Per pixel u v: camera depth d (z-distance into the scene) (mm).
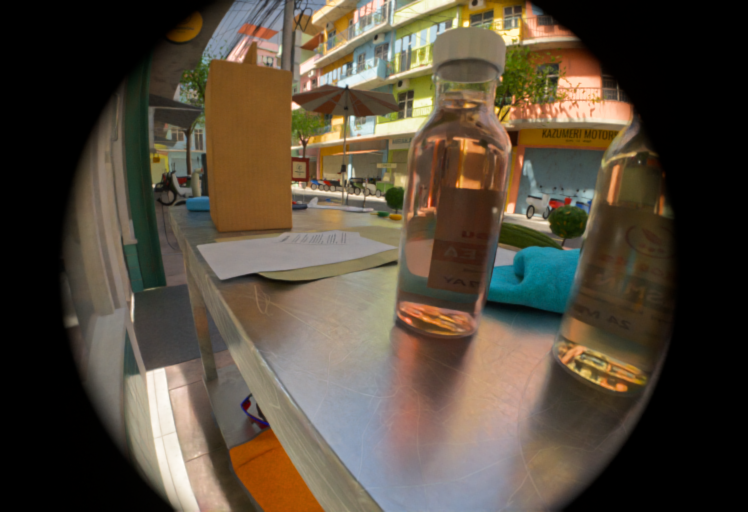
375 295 211
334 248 342
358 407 105
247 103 368
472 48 116
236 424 715
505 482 75
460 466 82
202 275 251
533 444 89
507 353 145
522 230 392
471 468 81
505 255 350
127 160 1652
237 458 613
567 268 199
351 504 77
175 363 1200
